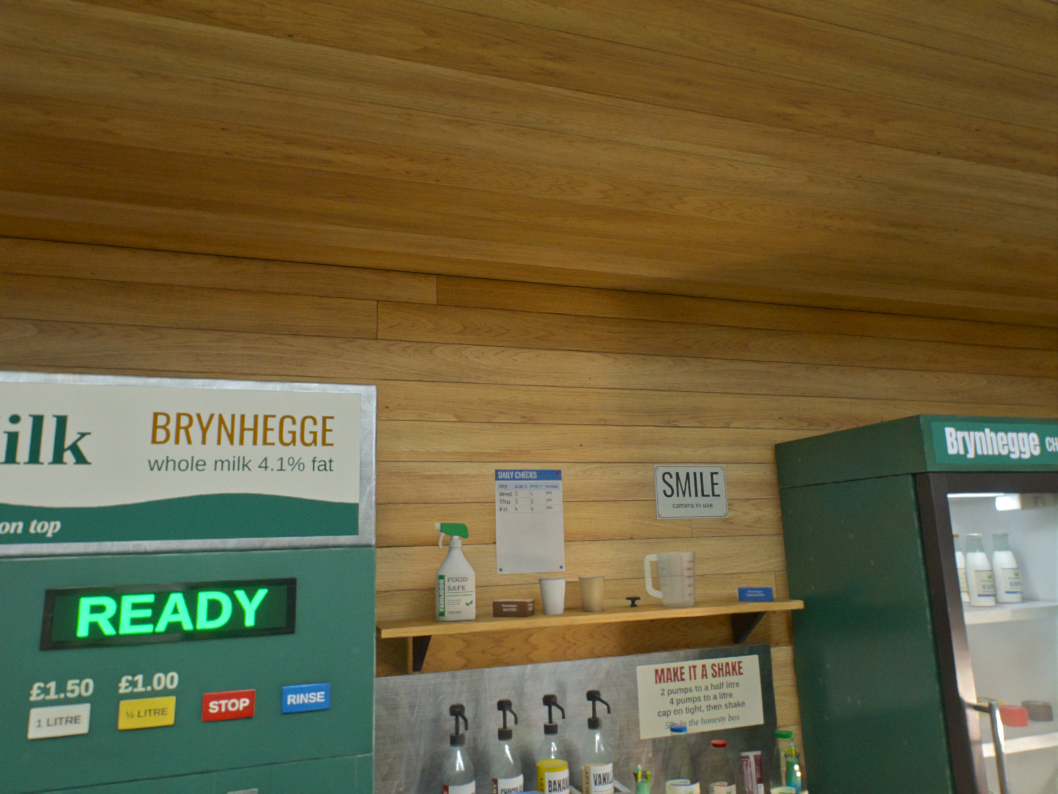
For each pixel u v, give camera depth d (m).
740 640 2.321
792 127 1.520
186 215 1.833
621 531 2.319
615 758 2.148
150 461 1.222
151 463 1.222
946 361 2.904
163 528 1.209
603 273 2.326
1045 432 2.098
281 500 1.275
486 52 1.257
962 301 2.730
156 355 1.985
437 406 2.207
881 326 2.832
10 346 1.878
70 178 1.635
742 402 2.559
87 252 1.980
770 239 2.097
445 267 2.233
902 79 1.369
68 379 1.207
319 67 1.283
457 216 1.886
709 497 2.441
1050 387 3.065
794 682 2.412
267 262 2.129
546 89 1.366
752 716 2.313
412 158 1.596
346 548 1.286
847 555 2.190
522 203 1.825
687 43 1.250
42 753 1.091
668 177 1.716
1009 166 1.714
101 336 1.951
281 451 1.291
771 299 2.637
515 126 1.485
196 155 1.556
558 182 1.723
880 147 1.610
